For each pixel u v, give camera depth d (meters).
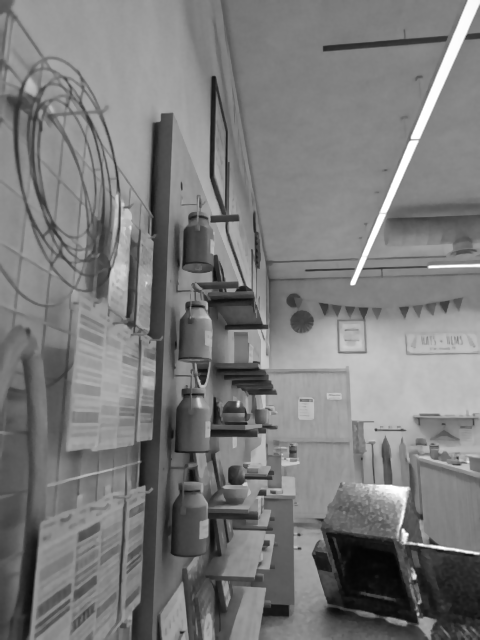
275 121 3.765
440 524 4.796
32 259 0.673
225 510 1.352
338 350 7.532
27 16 0.672
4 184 0.580
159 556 1.082
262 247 6.329
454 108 3.598
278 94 3.455
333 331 7.624
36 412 0.595
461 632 2.719
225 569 1.563
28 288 0.661
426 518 5.305
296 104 3.563
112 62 0.996
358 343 7.527
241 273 3.451
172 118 1.288
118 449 0.990
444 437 7.092
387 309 7.554
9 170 0.622
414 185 4.766
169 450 1.186
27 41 0.670
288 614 3.218
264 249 6.554
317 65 3.172
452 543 4.440
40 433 0.601
